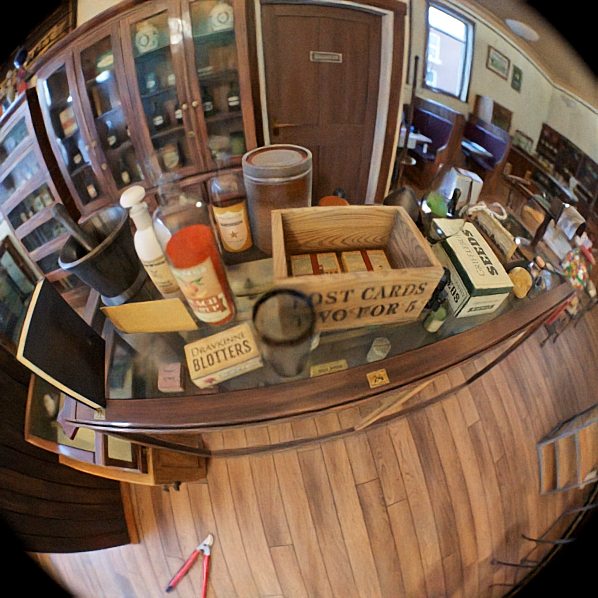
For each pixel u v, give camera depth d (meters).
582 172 1.888
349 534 0.820
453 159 2.504
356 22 0.844
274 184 0.389
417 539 0.722
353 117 1.498
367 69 1.172
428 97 2.645
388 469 1.048
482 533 0.595
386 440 1.158
